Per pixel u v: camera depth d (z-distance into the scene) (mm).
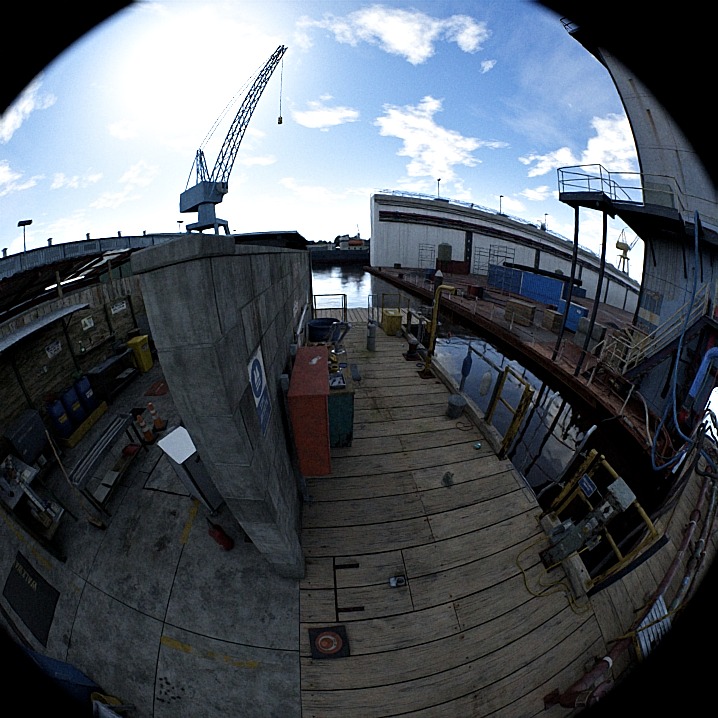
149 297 494
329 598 1392
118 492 2024
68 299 2827
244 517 977
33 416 1664
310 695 589
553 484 1740
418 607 1249
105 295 4016
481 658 674
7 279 1091
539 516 1701
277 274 1736
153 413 3098
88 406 3135
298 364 1930
